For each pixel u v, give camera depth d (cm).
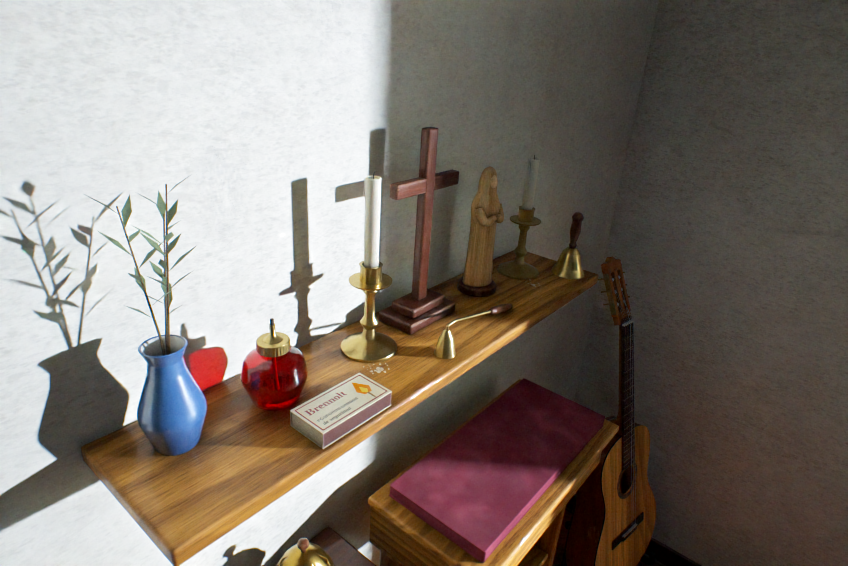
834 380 144.1
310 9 65.7
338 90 72.7
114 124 53.1
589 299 177.1
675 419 175.3
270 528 89.7
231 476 57.6
